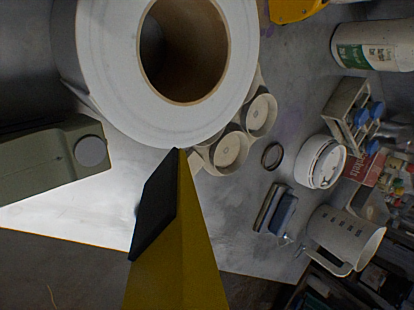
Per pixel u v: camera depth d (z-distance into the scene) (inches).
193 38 9.30
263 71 15.31
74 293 55.37
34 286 49.45
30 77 8.76
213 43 8.53
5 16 7.89
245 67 8.71
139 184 12.87
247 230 20.30
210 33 8.43
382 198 38.18
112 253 57.69
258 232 20.21
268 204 20.02
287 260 27.01
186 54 9.94
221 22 7.71
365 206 39.22
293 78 17.21
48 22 8.54
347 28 17.38
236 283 96.14
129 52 6.31
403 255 106.38
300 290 110.71
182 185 2.56
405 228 48.40
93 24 5.68
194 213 2.29
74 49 5.91
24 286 48.30
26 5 8.08
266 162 18.66
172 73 10.50
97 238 12.49
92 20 5.64
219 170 15.33
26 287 48.59
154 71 11.31
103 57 6.02
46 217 10.70
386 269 98.31
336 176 22.19
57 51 7.87
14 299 48.04
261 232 20.36
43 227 10.76
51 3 8.42
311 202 25.59
